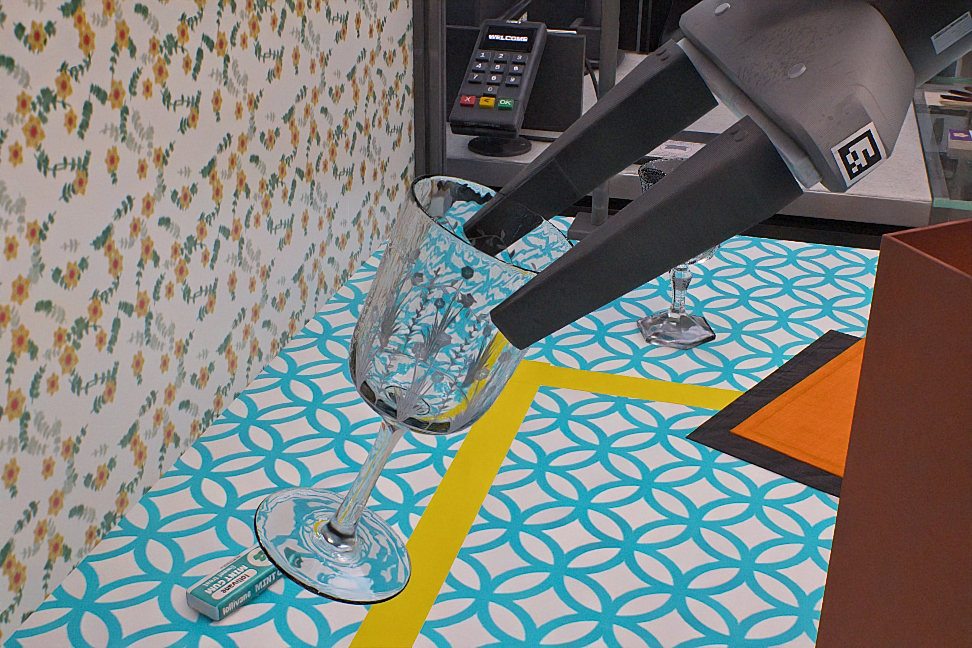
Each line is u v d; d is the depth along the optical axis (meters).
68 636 0.763
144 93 0.833
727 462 0.955
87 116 0.771
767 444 0.973
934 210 1.484
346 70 1.181
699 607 0.797
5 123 0.694
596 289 0.397
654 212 0.382
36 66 0.714
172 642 0.759
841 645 0.589
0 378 0.719
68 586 0.807
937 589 0.521
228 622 0.777
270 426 0.995
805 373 1.085
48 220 0.745
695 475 0.938
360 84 1.222
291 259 1.111
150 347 0.885
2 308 0.713
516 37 1.597
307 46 1.085
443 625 0.777
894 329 0.517
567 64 1.645
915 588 0.534
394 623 0.778
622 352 1.121
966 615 0.508
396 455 0.958
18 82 0.700
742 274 1.286
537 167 0.456
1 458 0.730
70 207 0.766
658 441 0.982
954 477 0.500
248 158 1.000
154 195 0.863
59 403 0.782
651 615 0.789
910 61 0.390
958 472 0.498
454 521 0.879
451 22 1.728
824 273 1.291
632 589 0.813
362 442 0.975
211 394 0.989
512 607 0.794
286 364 1.091
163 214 0.878
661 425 1.005
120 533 0.861
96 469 0.835
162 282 0.890
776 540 0.864
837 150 0.359
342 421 1.003
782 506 0.902
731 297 1.233
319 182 1.151
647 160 1.555
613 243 0.387
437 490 0.914
